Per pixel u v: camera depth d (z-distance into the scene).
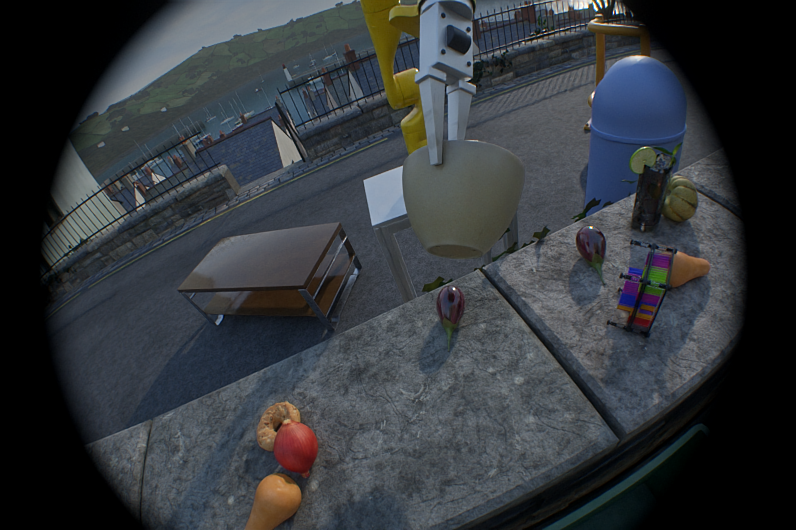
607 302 0.532
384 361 0.591
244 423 0.580
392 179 1.106
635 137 1.241
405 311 0.665
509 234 1.022
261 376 0.658
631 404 0.405
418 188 0.401
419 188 0.400
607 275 0.572
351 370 0.599
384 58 0.736
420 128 0.882
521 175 0.399
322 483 0.460
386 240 0.964
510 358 0.520
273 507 0.398
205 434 0.587
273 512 0.398
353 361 0.612
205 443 0.570
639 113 1.167
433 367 0.552
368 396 0.548
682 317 0.462
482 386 0.500
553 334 0.527
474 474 0.410
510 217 0.410
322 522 0.417
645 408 0.394
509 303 0.641
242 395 0.634
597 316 0.520
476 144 0.367
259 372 0.668
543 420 0.433
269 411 0.551
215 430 0.587
